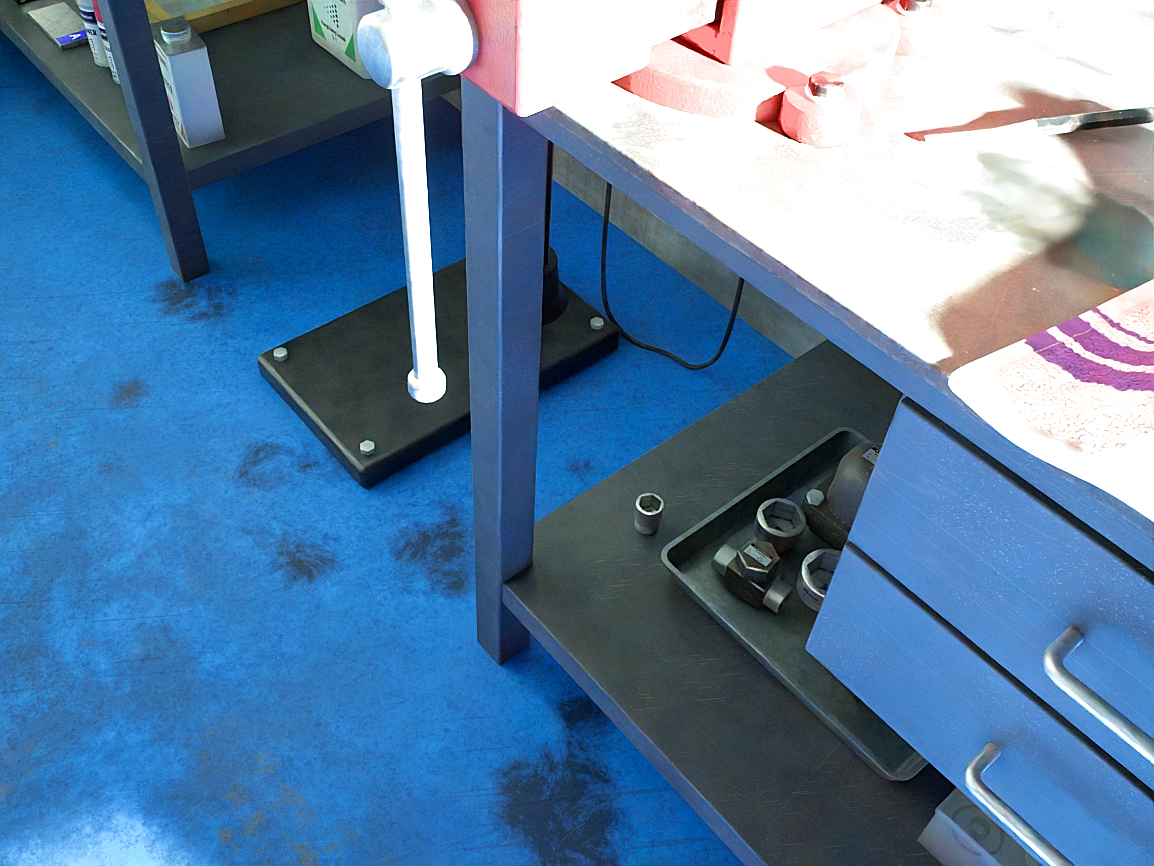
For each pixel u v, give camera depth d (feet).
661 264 6.327
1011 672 2.147
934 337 1.796
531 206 2.921
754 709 3.781
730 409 4.741
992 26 2.521
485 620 4.392
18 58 7.585
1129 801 2.055
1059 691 2.067
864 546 2.325
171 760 4.204
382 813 4.094
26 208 6.464
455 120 7.260
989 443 1.929
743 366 5.782
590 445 5.368
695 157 2.121
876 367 2.061
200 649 4.532
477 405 3.510
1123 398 1.622
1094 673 1.977
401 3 1.787
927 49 2.398
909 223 2.003
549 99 1.918
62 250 6.218
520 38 1.802
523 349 3.287
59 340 5.727
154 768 4.180
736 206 2.019
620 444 5.380
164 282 6.065
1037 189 2.085
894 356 1.807
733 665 3.894
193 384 5.549
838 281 1.884
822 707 3.649
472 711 4.388
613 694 3.800
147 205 6.525
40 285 6.011
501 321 3.137
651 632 3.973
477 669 4.516
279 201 6.598
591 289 6.156
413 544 4.929
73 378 5.546
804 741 3.707
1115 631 1.895
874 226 1.993
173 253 5.952
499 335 3.176
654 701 3.787
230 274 6.131
